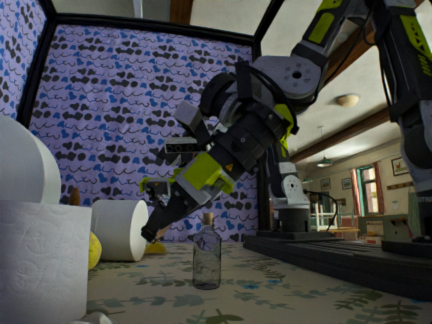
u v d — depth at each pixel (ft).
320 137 16.918
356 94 10.878
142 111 3.254
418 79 0.817
